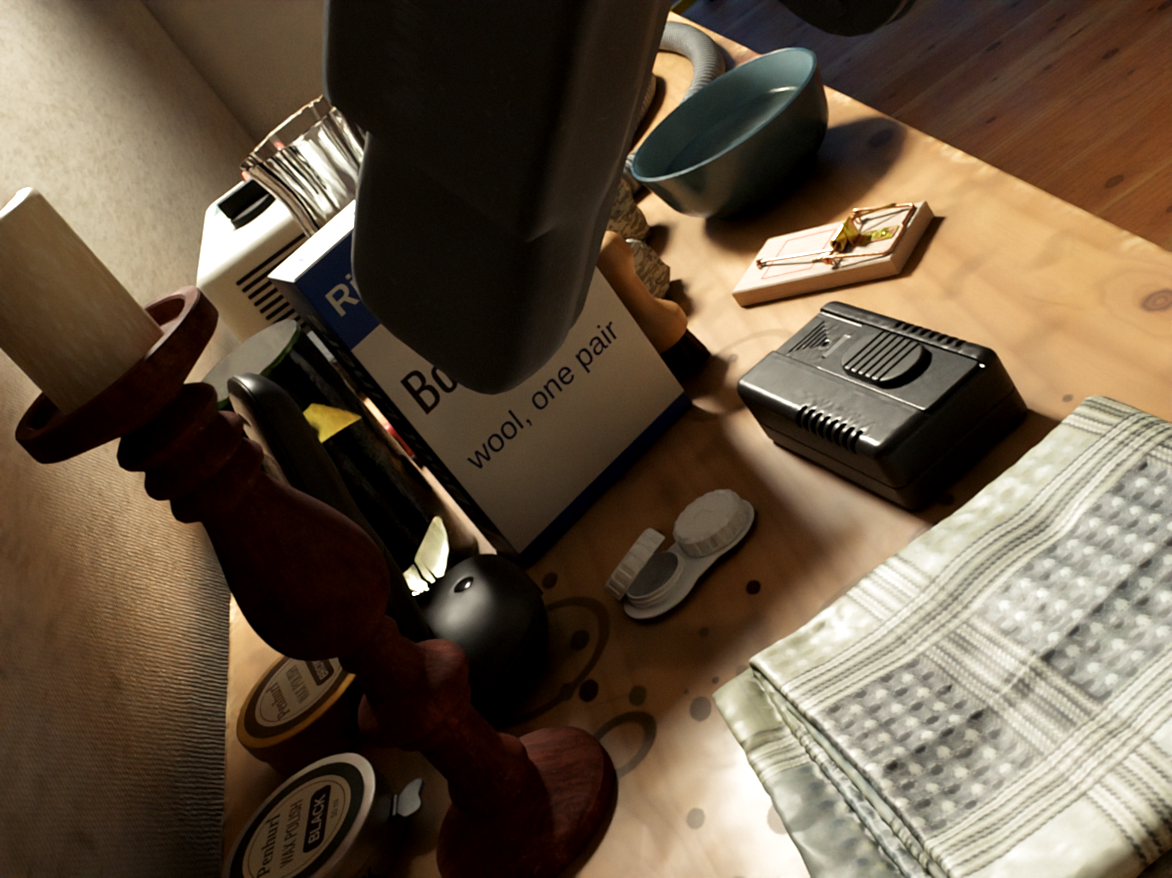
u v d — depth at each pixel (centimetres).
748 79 90.1
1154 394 52.7
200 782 74.2
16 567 71.2
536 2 9.3
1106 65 243.6
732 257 82.9
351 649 49.3
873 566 54.6
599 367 69.5
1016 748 41.6
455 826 54.8
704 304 80.3
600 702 58.1
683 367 74.6
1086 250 62.3
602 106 10.3
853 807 43.7
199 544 95.7
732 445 67.2
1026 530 48.4
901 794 42.1
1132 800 36.9
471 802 52.8
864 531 56.5
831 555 56.6
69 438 42.7
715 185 82.2
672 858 49.1
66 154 127.5
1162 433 47.7
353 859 56.3
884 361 57.7
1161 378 53.1
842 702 46.6
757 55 107.2
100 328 43.2
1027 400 56.8
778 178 82.5
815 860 42.7
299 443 56.1
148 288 123.6
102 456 90.4
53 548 76.2
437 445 66.2
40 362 43.1
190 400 45.6
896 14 16.7
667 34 117.5
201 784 74.1
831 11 17.0
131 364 43.8
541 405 68.4
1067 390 55.8
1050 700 42.1
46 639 69.4
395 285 13.1
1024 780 40.2
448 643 52.3
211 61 227.9
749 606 57.2
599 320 69.1
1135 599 42.9
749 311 76.5
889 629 48.7
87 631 73.6
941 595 48.4
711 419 70.2
